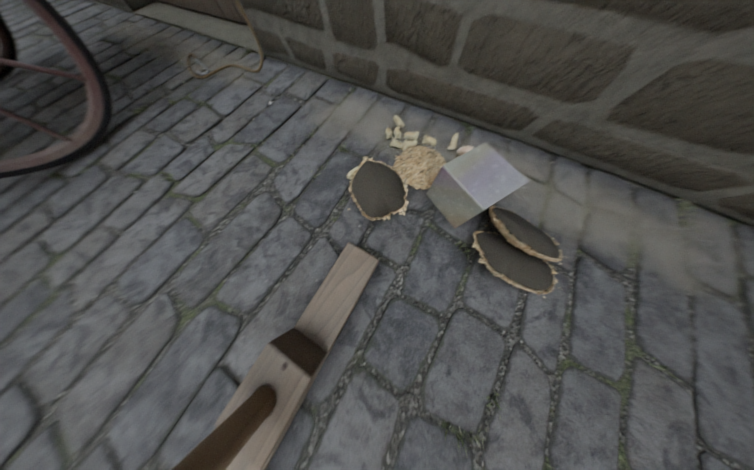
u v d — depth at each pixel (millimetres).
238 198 388
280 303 303
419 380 262
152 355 280
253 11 493
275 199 390
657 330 272
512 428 236
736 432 226
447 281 309
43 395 264
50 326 301
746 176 284
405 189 361
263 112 496
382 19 361
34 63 663
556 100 330
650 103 274
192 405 254
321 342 244
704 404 238
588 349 265
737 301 288
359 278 275
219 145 457
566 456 224
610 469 218
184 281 323
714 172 299
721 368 251
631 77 264
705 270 304
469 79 372
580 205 362
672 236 327
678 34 217
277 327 289
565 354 267
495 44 308
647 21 221
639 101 278
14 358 284
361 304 300
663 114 276
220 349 280
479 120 432
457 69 368
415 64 401
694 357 260
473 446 232
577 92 306
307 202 378
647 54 240
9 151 476
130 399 259
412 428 239
